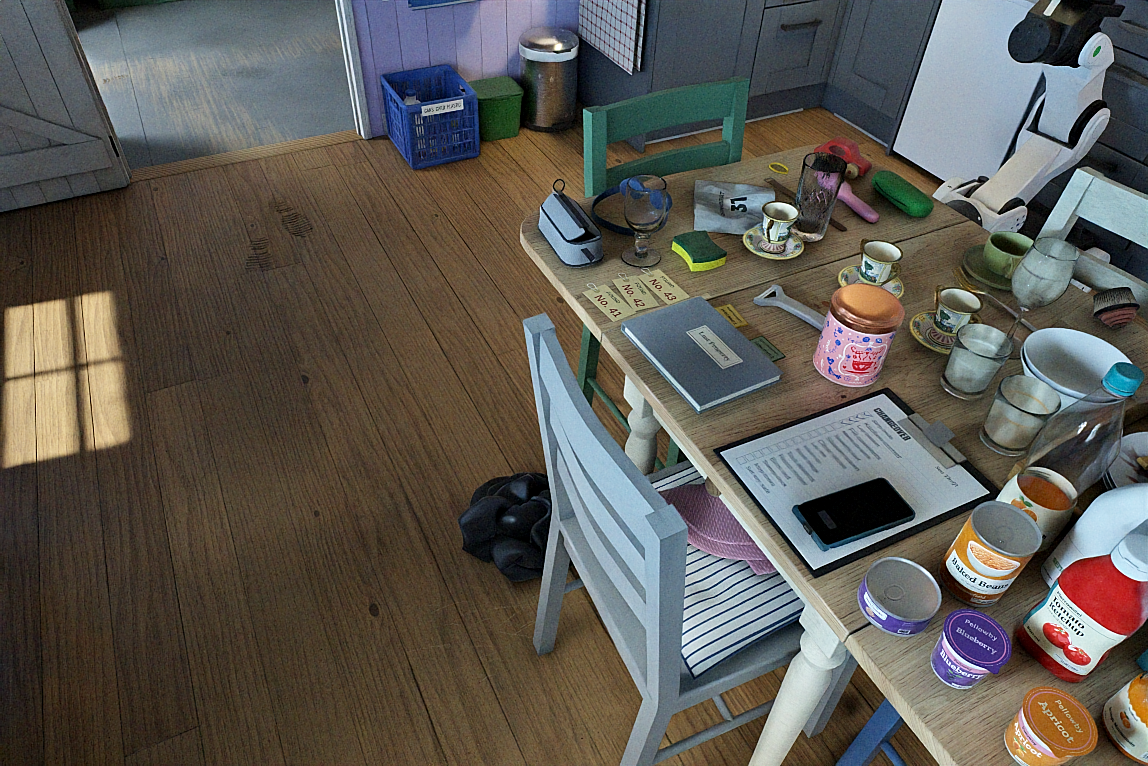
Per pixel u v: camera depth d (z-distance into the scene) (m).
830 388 1.214
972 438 1.145
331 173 3.153
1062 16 2.039
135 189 3.022
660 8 2.954
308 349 2.377
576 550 1.336
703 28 3.103
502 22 3.330
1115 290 1.319
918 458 1.108
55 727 1.544
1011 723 0.817
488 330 2.465
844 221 1.572
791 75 3.452
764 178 1.695
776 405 1.184
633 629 1.232
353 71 3.167
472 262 2.730
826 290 1.400
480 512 1.762
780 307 1.350
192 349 2.362
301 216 2.915
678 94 1.652
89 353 2.336
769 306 1.361
